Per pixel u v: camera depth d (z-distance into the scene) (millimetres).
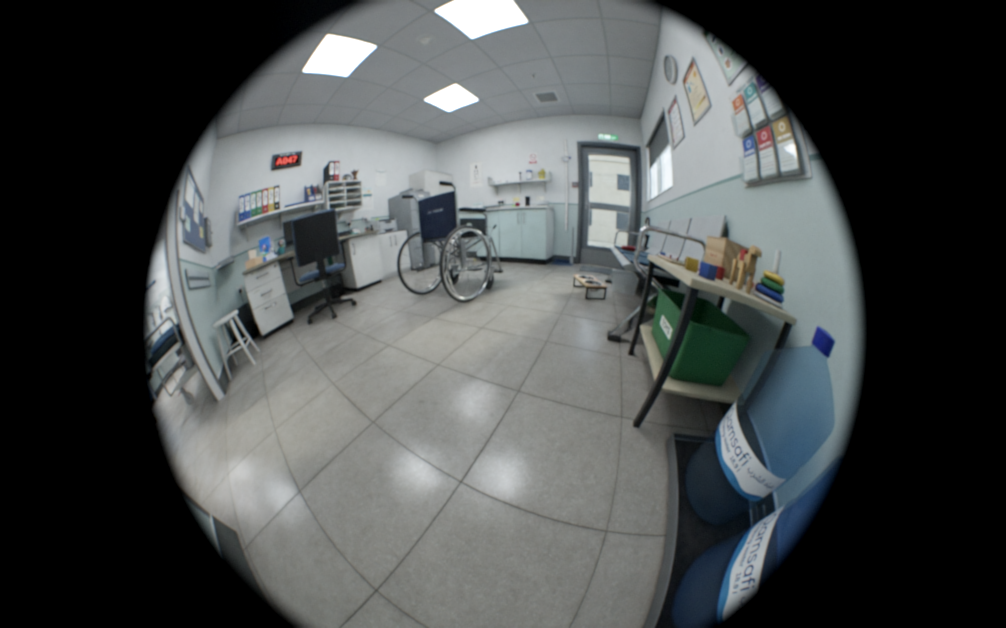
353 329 1252
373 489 381
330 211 1111
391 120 1740
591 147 2236
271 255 1025
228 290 786
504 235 3009
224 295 739
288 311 1346
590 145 2193
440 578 206
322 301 2030
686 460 363
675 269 412
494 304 1555
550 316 1344
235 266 820
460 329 1206
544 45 570
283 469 313
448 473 463
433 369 874
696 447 386
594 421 605
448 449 533
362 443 508
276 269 1120
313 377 764
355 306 1704
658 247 1523
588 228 2942
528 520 349
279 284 1191
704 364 427
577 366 871
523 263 3170
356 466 430
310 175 1350
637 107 1280
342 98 773
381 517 315
